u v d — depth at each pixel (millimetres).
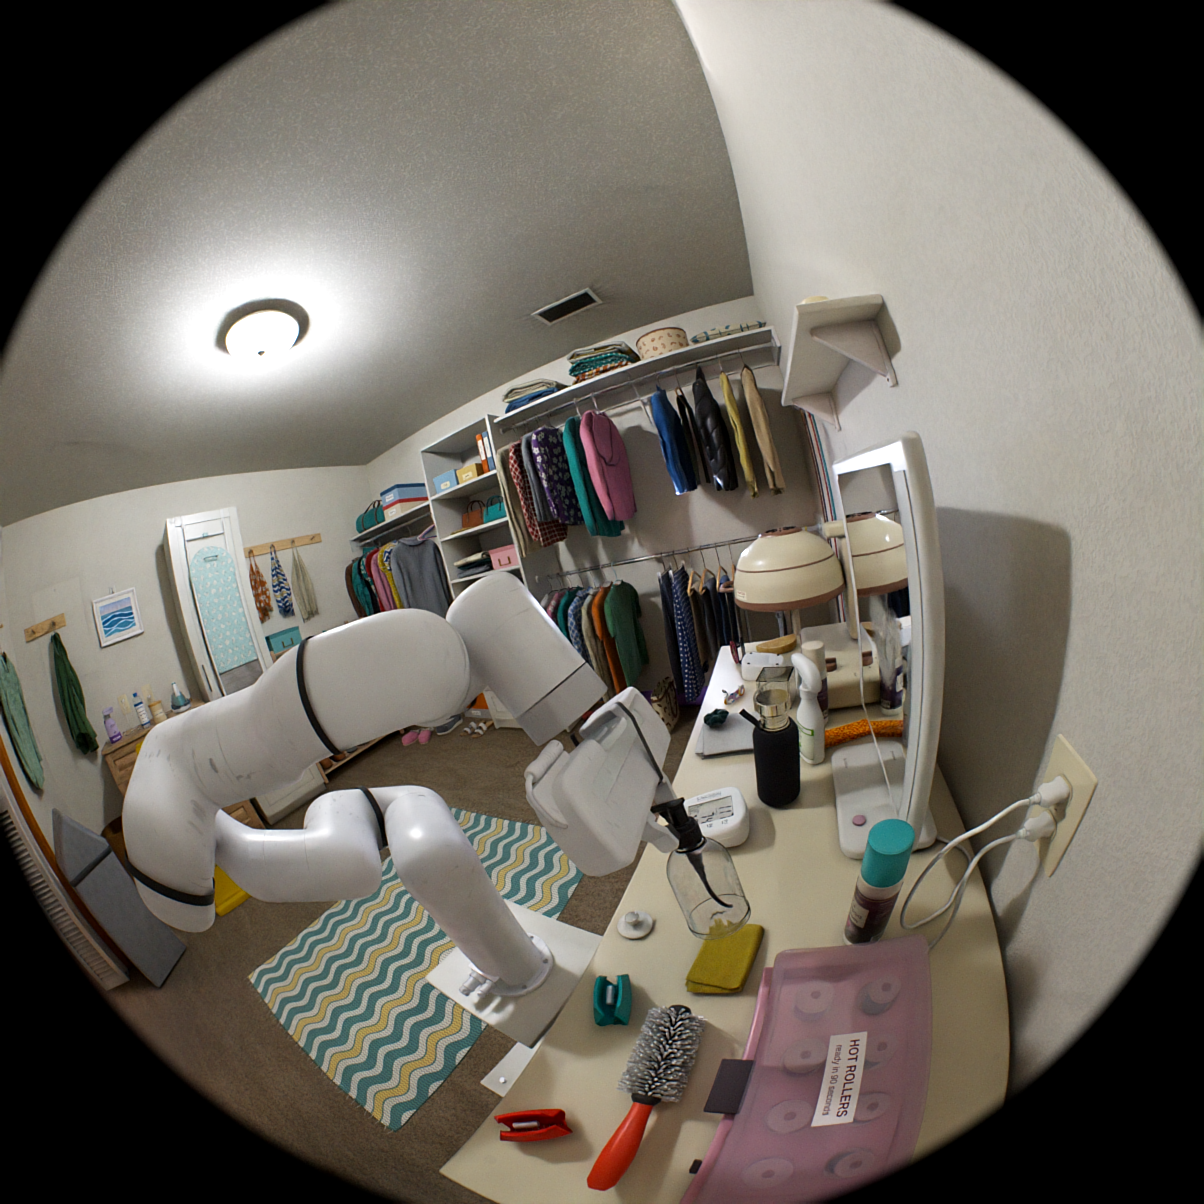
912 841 228
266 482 2363
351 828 323
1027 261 100
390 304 1258
